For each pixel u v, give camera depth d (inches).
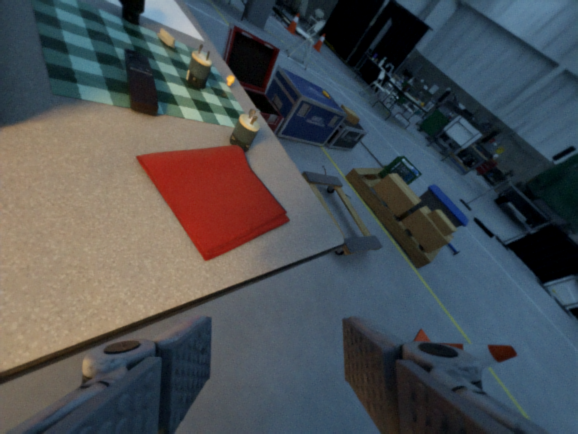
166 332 2.94
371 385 2.64
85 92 11.65
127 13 17.80
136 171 10.58
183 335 2.81
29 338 5.93
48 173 8.50
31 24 12.45
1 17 11.62
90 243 7.91
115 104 12.27
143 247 8.77
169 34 19.25
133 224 9.08
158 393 2.13
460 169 383.19
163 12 23.06
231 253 10.73
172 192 10.70
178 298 8.38
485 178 569.07
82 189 8.82
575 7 442.35
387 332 2.93
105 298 7.25
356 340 3.08
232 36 64.80
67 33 13.52
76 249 7.60
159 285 8.30
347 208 75.85
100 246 8.02
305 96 78.07
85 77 12.21
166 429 2.34
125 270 8.00
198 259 9.68
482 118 530.55
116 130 11.34
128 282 7.84
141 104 12.45
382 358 2.39
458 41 570.59
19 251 6.81
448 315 78.38
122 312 7.27
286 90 81.31
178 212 10.29
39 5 13.65
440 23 576.24
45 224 7.54
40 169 8.44
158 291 8.17
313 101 80.69
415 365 2.00
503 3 508.44
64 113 10.34
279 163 17.93
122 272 7.92
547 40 471.31
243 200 12.90
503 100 529.78
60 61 11.96
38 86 10.43
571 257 176.39
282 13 316.06
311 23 415.50
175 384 2.46
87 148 9.94
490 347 48.97
